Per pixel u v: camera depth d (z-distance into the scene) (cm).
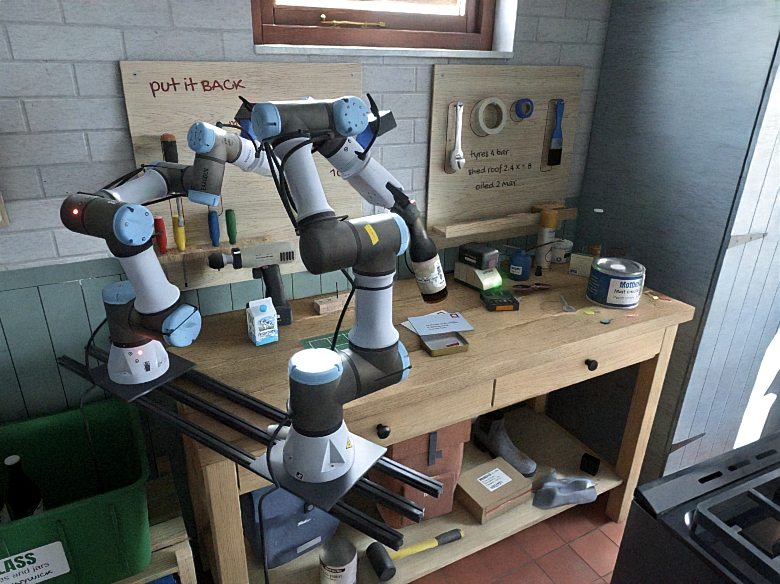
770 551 85.9
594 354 159.0
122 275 143.7
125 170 135.2
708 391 194.2
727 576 79.3
